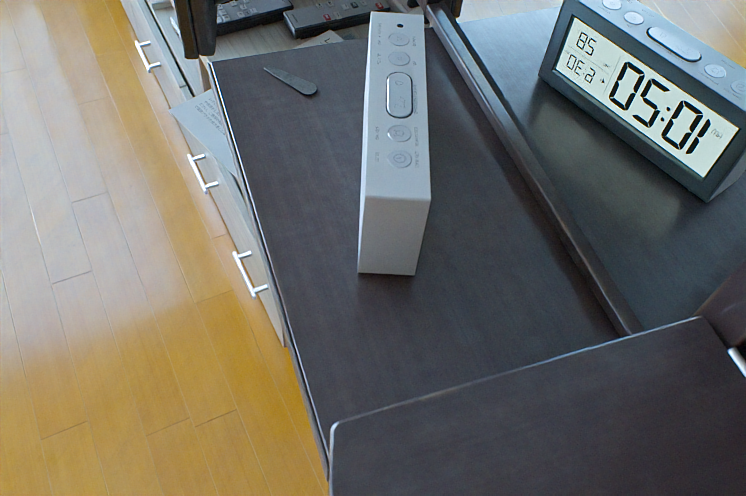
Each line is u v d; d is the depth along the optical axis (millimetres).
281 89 531
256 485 1064
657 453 288
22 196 1367
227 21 1034
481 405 296
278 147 494
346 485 272
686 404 302
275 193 469
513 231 462
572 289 437
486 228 462
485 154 504
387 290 428
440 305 424
